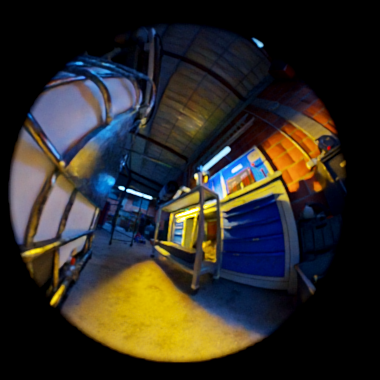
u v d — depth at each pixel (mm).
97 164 244
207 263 556
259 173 1050
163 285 430
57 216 96
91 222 413
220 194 1766
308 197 296
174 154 4557
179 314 162
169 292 350
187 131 3478
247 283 298
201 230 558
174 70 1183
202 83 1525
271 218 372
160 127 3497
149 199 8273
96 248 663
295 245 160
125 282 341
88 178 213
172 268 811
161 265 859
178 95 2099
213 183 2090
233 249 570
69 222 161
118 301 157
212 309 179
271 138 822
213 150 2407
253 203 561
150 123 3352
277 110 551
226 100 1826
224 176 1794
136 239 2126
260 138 1044
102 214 1962
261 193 510
